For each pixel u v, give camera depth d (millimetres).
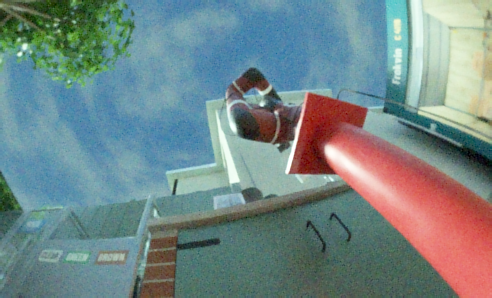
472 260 99
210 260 552
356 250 504
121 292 417
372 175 302
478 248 97
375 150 317
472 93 2133
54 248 527
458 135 1421
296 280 457
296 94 5581
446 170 1501
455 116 2234
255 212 734
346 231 584
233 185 1887
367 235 545
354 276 425
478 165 1381
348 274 436
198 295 439
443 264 141
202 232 667
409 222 213
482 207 117
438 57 2450
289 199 747
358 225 595
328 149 439
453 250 130
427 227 179
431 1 1495
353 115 501
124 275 475
